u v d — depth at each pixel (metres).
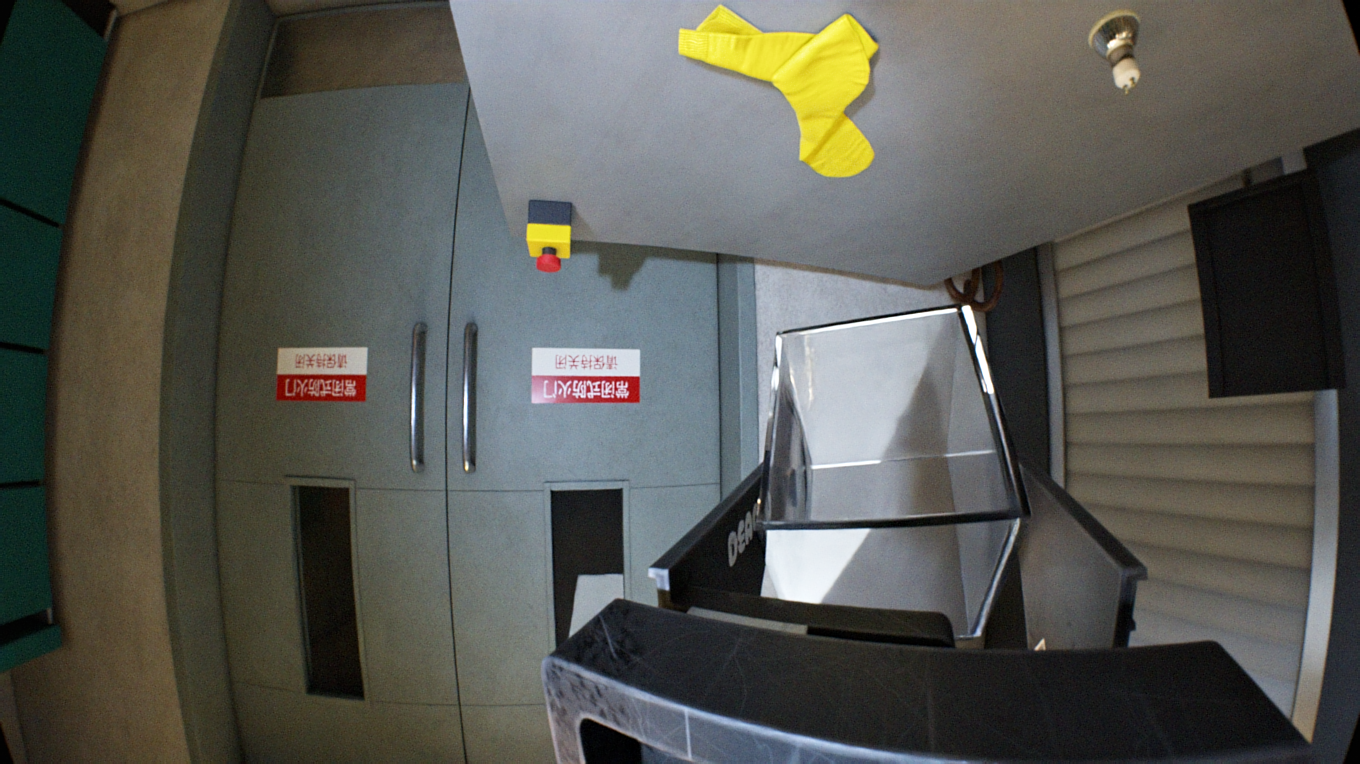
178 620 0.651
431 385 1.012
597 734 0.060
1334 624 0.285
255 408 0.877
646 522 1.128
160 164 0.692
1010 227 0.639
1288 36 0.144
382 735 0.908
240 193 0.882
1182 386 0.686
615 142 0.480
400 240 1.008
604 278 1.139
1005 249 0.735
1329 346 0.280
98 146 0.618
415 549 0.975
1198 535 0.625
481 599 1.009
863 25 0.305
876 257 0.836
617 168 0.536
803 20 0.308
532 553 1.050
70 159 0.541
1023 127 0.389
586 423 1.106
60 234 0.542
